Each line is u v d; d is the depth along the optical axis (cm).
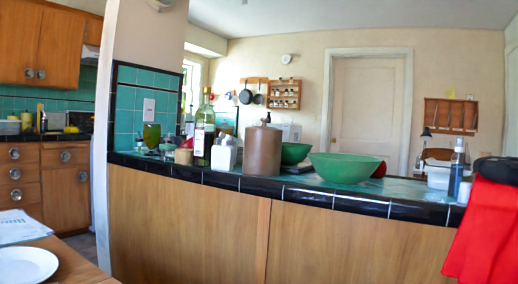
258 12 320.9
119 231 125.7
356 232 73.4
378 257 70.4
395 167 332.0
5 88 210.6
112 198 127.3
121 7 123.4
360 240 72.9
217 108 449.9
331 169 84.0
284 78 393.7
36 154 195.0
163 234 110.0
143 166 112.5
